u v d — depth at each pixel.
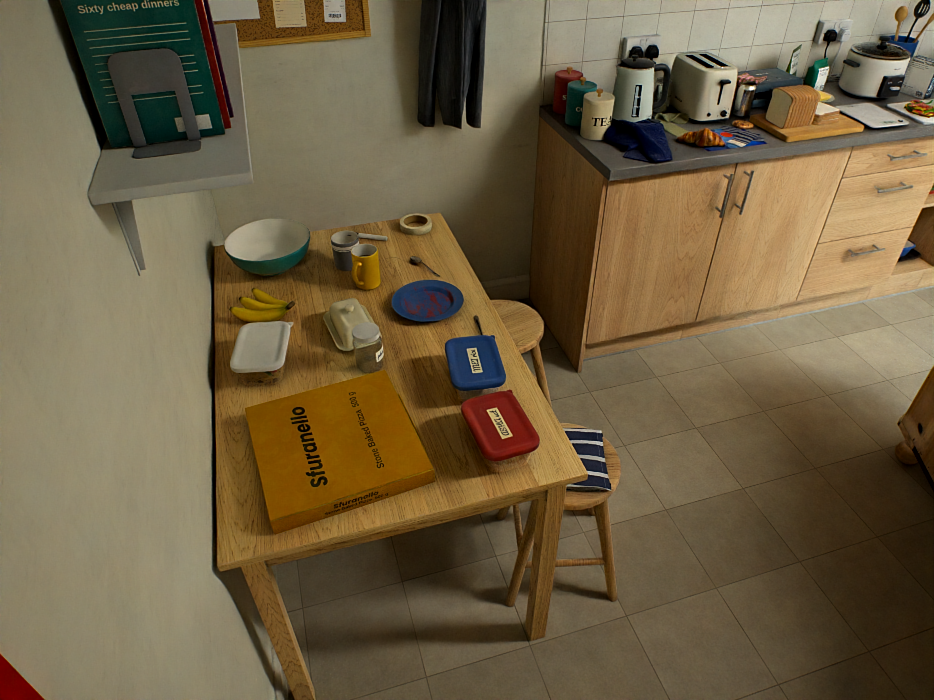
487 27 2.350
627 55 2.525
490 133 2.602
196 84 0.989
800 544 2.096
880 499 2.229
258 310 1.793
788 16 2.658
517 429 1.386
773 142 2.304
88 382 0.765
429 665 1.809
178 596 0.961
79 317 0.777
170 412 1.138
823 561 2.048
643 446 2.423
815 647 1.837
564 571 2.030
